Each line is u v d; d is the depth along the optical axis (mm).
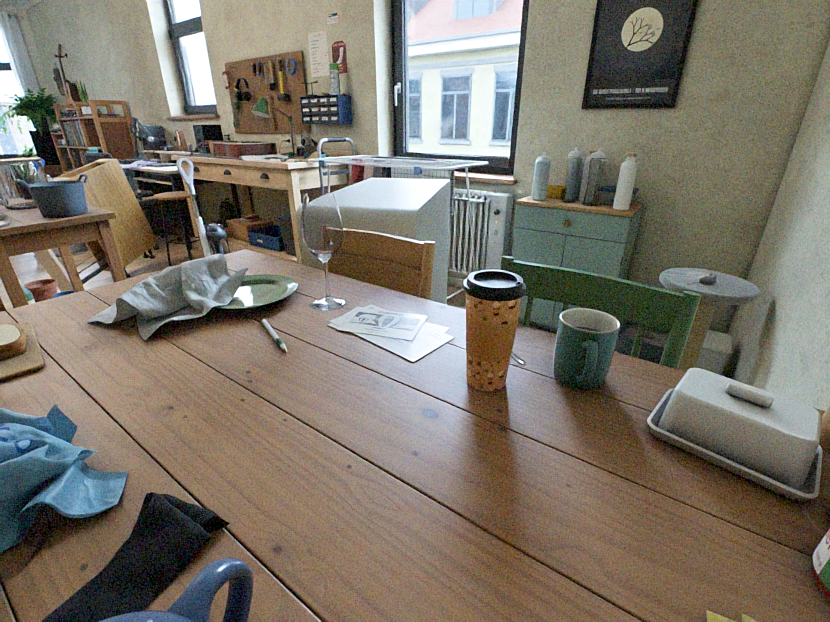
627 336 2198
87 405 530
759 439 409
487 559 343
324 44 2952
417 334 716
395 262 1040
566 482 419
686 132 1903
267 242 3269
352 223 1173
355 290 915
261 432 486
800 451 387
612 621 298
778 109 1689
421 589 320
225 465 438
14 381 578
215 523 369
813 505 390
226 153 3109
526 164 2401
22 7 5923
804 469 390
